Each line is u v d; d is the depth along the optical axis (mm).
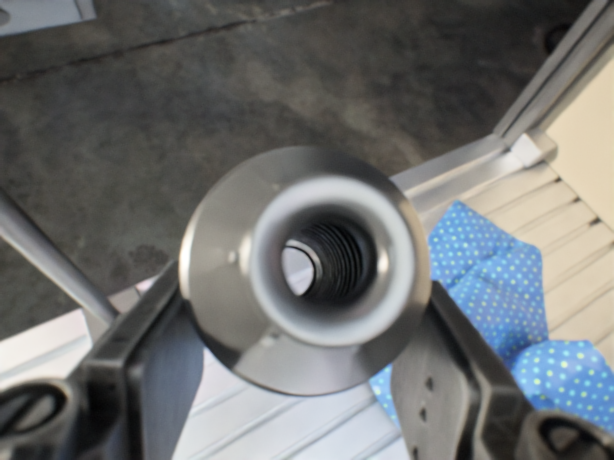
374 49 1813
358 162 68
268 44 1742
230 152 1436
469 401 56
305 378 61
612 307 517
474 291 452
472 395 57
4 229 226
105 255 1196
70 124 1411
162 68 1596
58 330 423
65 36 1617
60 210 1248
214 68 1631
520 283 487
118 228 1243
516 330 461
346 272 127
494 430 56
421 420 73
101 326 419
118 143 1396
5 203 216
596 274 538
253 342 58
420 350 78
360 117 1597
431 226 543
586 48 480
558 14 2141
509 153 627
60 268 283
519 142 612
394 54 1813
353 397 426
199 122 1485
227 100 1555
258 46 1728
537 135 602
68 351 425
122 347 57
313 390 64
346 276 127
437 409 67
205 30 1737
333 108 1603
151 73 1576
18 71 1499
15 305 1097
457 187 582
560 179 1566
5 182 1272
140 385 56
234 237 57
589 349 385
